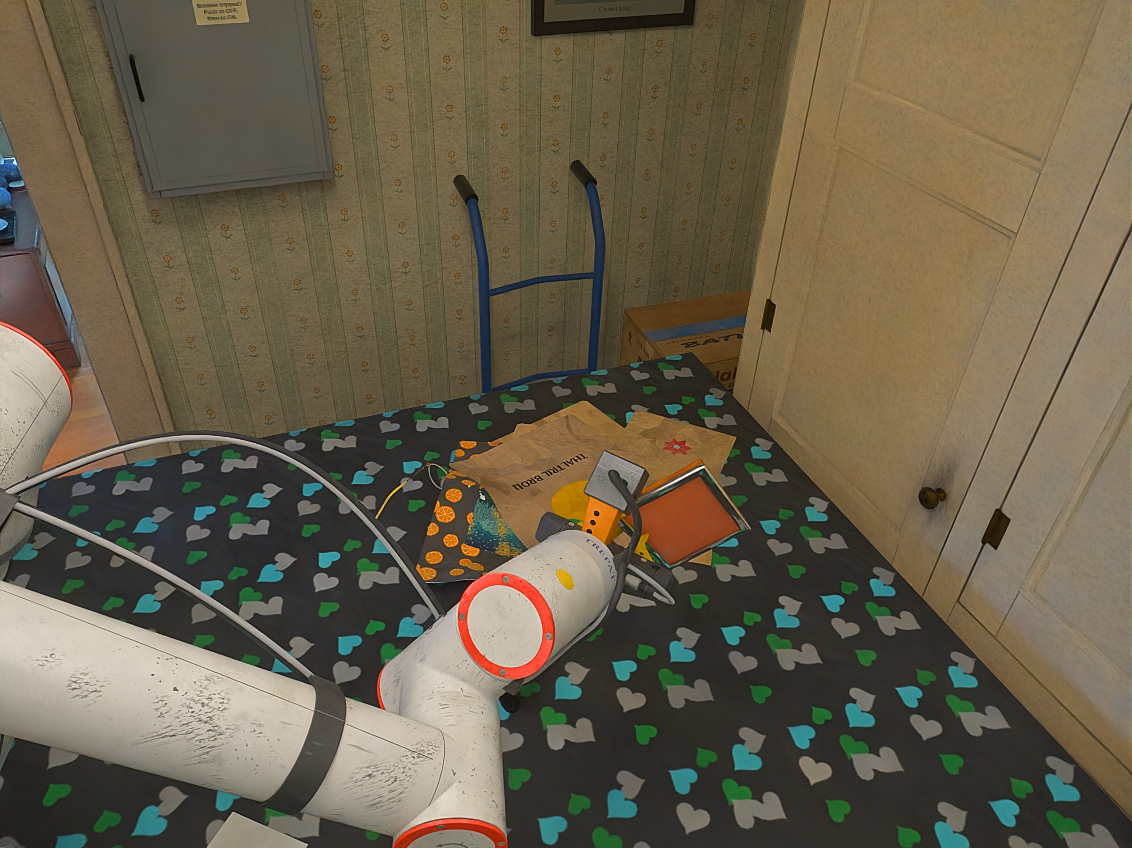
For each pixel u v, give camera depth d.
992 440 1.181
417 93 1.859
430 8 1.770
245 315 1.999
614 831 0.956
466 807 0.574
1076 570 1.112
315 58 1.637
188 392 2.055
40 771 0.994
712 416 1.583
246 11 1.542
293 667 0.589
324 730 0.542
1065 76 0.981
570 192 2.146
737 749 1.041
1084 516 1.083
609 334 2.463
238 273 1.935
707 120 2.181
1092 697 1.121
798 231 1.480
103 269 1.798
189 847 0.929
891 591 1.252
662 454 1.485
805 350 1.549
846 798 0.995
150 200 1.773
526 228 2.157
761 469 1.465
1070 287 1.022
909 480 1.368
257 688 0.533
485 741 0.623
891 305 1.321
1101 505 1.057
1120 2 0.898
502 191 2.072
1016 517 1.173
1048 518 1.124
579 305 2.361
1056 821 0.980
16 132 1.597
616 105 2.059
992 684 1.127
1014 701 1.107
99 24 1.566
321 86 1.670
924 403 1.301
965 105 1.116
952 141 1.137
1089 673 1.117
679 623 1.194
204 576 1.238
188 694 0.503
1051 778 1.022
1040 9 0.992
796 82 1.400
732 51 2.096
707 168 2.265
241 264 1.926
